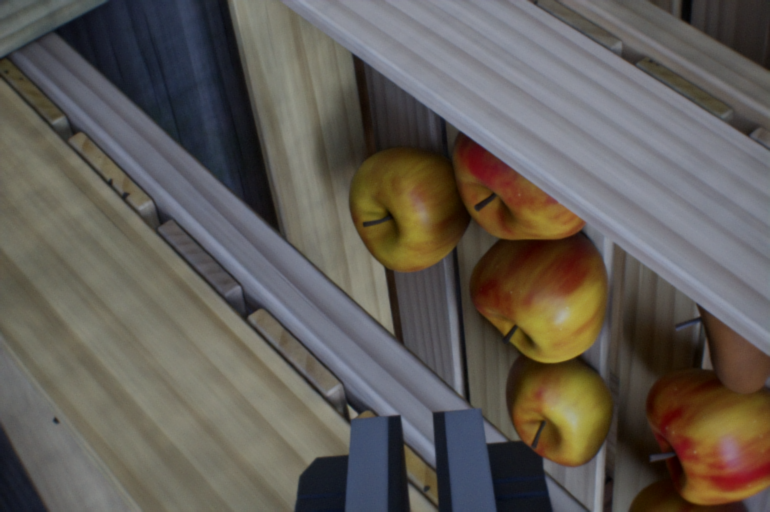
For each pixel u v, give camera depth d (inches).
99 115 20.61
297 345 17.43
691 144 19.26
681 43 20.50
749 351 19.81
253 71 26.41
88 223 19.30
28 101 21.50
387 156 26.85
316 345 17.19
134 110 20.61
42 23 21.87
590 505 31.23
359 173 27.14
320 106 28.26
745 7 28.98
